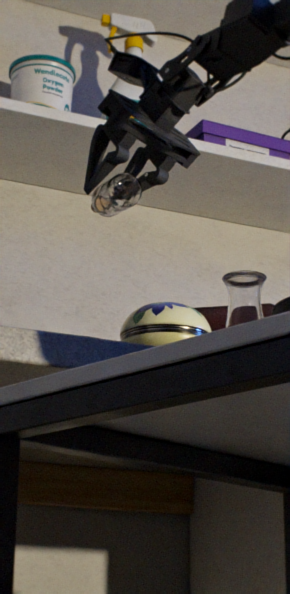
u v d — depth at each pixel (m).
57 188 1.858
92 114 1.937
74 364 1.142
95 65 1.970
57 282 1.814
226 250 1.972
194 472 1.136
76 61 1.956
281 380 0.764
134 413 0.870
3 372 1.157
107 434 1.056
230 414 0.993
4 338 1.118
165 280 1.901
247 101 2.091
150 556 1.742
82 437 1.032
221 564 1.654
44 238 1.827
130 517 1.747
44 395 0.931
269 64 2.140
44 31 1.946
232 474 1.174
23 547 1.661
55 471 1.682
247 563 1.583
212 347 0.796
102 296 1.841
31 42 1.928
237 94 2.086
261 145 1.846
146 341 1.239
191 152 1.288
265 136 1.856
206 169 1.779
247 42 1.167
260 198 1.888
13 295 1.774
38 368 1.140
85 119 1.642
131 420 1.023
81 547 1.699
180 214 1.953
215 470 1.156
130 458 1.071
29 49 1.922
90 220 1.874
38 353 1.129
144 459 1.085
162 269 1.905
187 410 0.980
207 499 1.726
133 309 1.858
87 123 1.642
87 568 1.693
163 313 1.246
